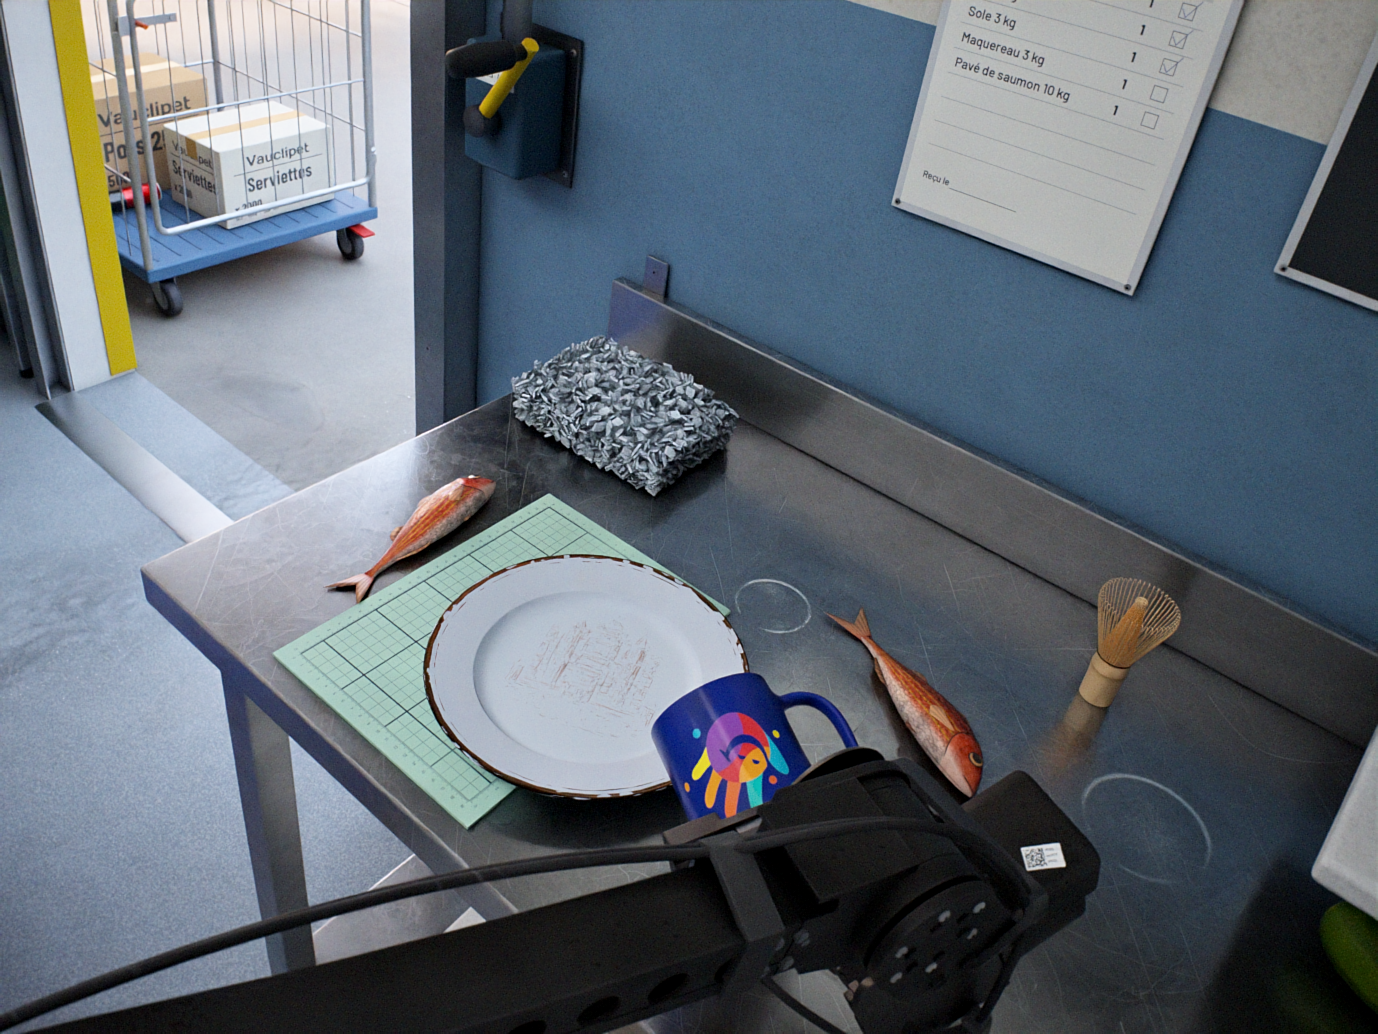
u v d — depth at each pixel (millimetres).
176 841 1634
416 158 1321
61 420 2452
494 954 341
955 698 883
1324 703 890
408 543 941
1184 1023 669
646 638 883
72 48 2197
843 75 985
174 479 2328
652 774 755
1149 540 941
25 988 1418
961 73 906
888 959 401
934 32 917
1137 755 854
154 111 2998
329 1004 312
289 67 4700
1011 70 879
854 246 1043
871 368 1083
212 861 1614
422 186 1334
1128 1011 673
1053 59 855
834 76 991
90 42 4706
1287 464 862
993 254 956
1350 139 743
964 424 1039
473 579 926
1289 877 770
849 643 921
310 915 324
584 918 362
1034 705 887
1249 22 764
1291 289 813
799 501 1079
